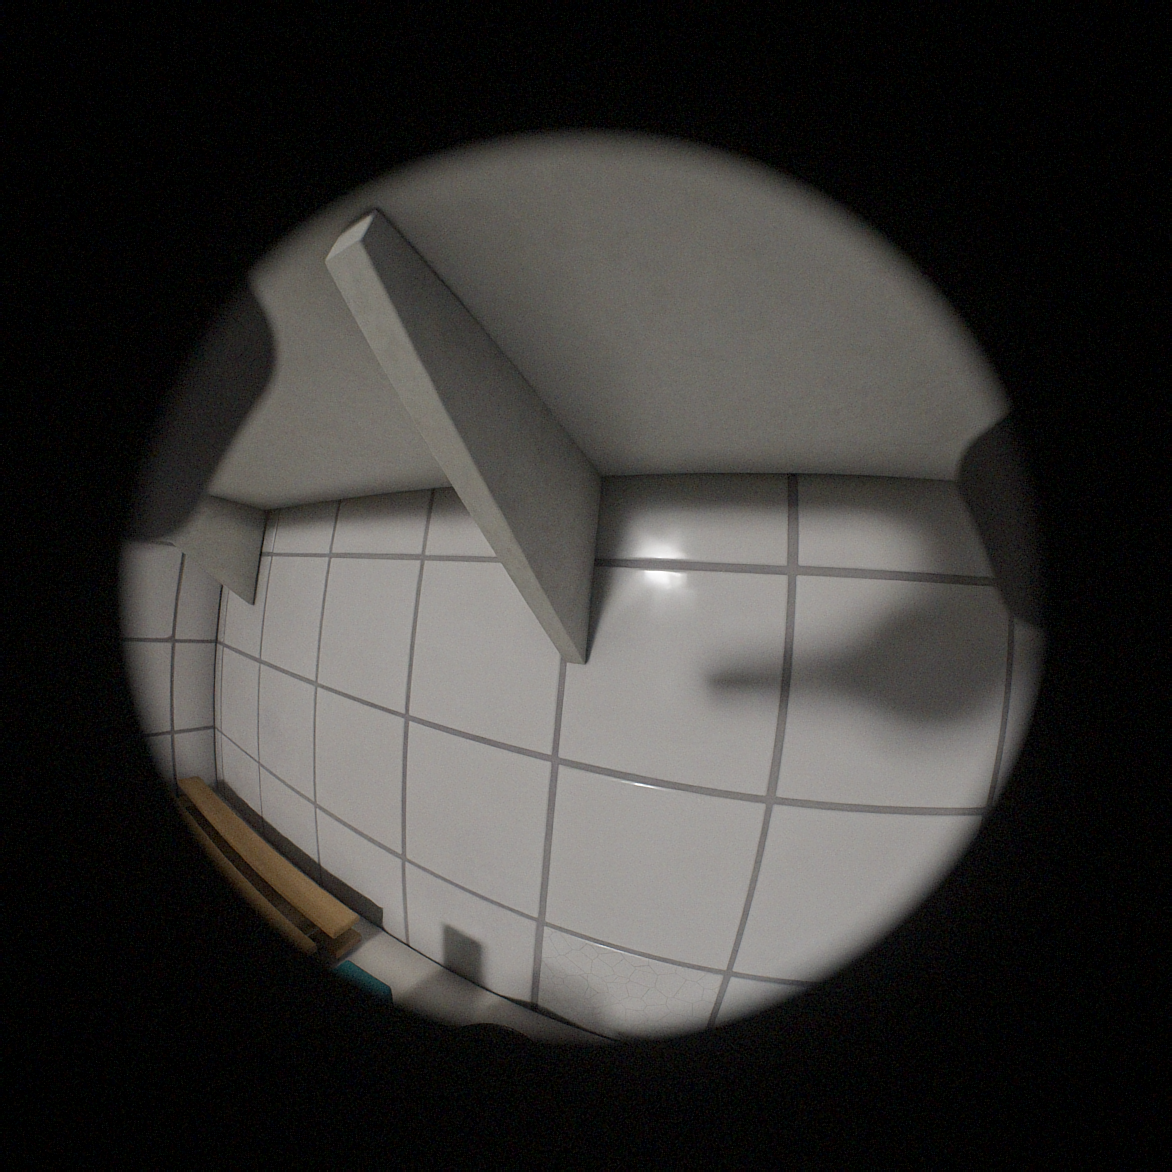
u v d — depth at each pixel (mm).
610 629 248
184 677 416
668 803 221
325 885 329
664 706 230
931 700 174
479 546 295
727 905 198
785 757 201
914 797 169
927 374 104
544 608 197
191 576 428
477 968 252
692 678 226
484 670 280
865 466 187
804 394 137
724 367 130
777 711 206
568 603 214
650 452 214
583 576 235
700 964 195
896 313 83
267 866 287
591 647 251
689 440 193
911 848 163
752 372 130
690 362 130
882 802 176
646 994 203
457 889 267
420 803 289
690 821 215
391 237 74
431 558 313
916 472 180
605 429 192
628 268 90
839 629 199
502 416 137
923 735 173
